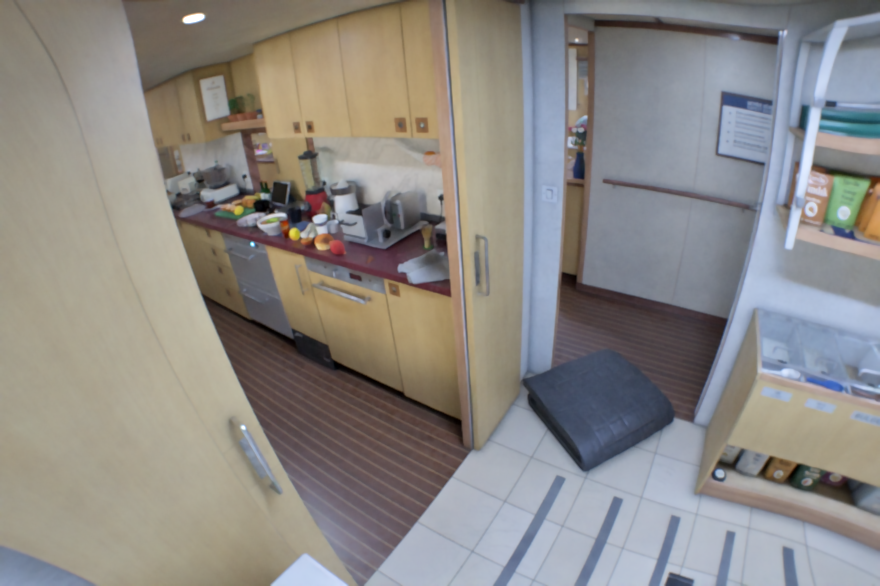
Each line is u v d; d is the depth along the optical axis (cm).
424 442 212.9
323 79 188.9
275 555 93.9
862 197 104.1
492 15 123.6
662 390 229.2
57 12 36.9
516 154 162.1
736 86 199.9
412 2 145.1
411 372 218.4
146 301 57.8
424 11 144.8
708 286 270.5
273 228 235.5
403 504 180.6
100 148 45.4
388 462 202.4
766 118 196.7
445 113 125.6
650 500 168.5
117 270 52.4
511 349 207.8
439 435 216.5
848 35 88.1
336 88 187.4
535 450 203.1
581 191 305.2
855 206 105.9
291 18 147.6
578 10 143.9
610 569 142.4
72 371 47.4
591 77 250.2
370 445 212.6
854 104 80.7
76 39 38.8
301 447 212.0
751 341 150.1
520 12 138.8
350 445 212.9
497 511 174.5
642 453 192.8
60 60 38.1
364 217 205.6
